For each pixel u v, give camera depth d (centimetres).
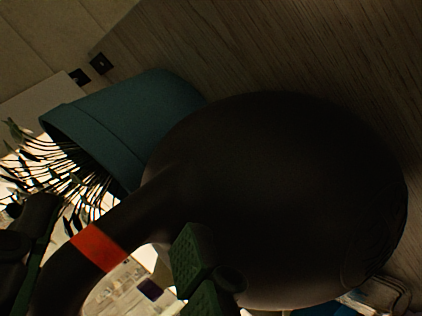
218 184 22.1
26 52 54.7
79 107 39.0
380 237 23.1
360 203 22.0
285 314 58.4
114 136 37.0
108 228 21.1
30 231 12.8
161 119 40.1
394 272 45.5
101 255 20.5
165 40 39.5
